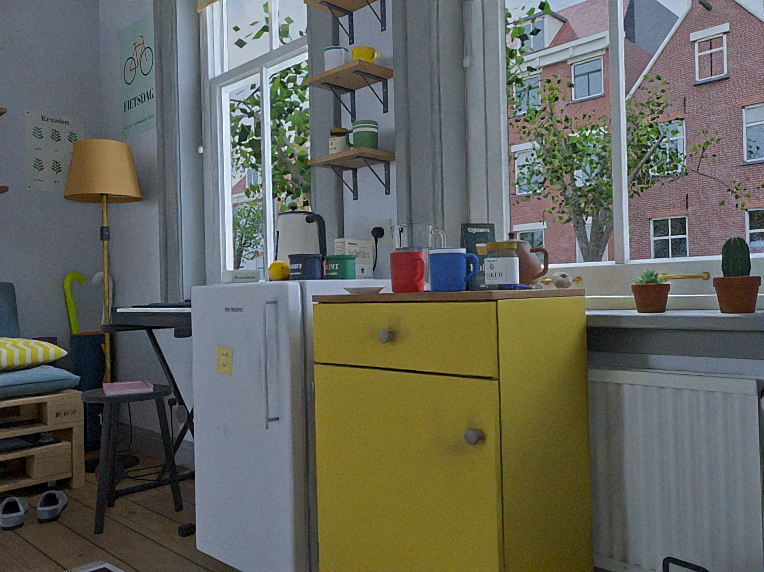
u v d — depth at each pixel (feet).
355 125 6.794
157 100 10.478
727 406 4.421
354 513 5.091
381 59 7.117
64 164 11.755
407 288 5.029
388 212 7.071
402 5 6.759
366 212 7.310
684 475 4.607
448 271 4.659
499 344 4.213
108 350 10.368
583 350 5.008
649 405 4.789
